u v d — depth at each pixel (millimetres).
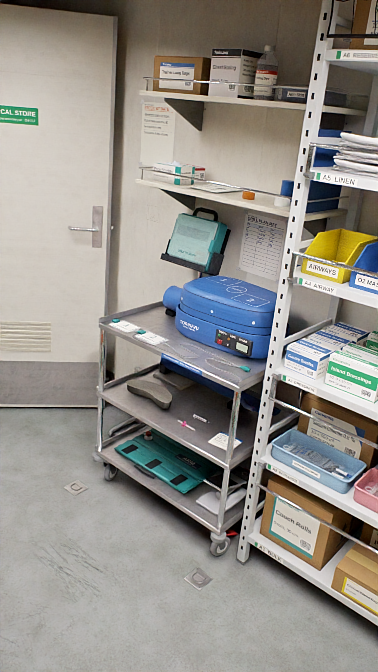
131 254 2890
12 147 2616
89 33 2477
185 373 2501
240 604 2040
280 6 2051
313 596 2104
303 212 1714
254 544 2162
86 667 1762
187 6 2313
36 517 2362
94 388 3164
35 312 2944
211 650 1857
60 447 2843
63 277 2892
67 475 2640
